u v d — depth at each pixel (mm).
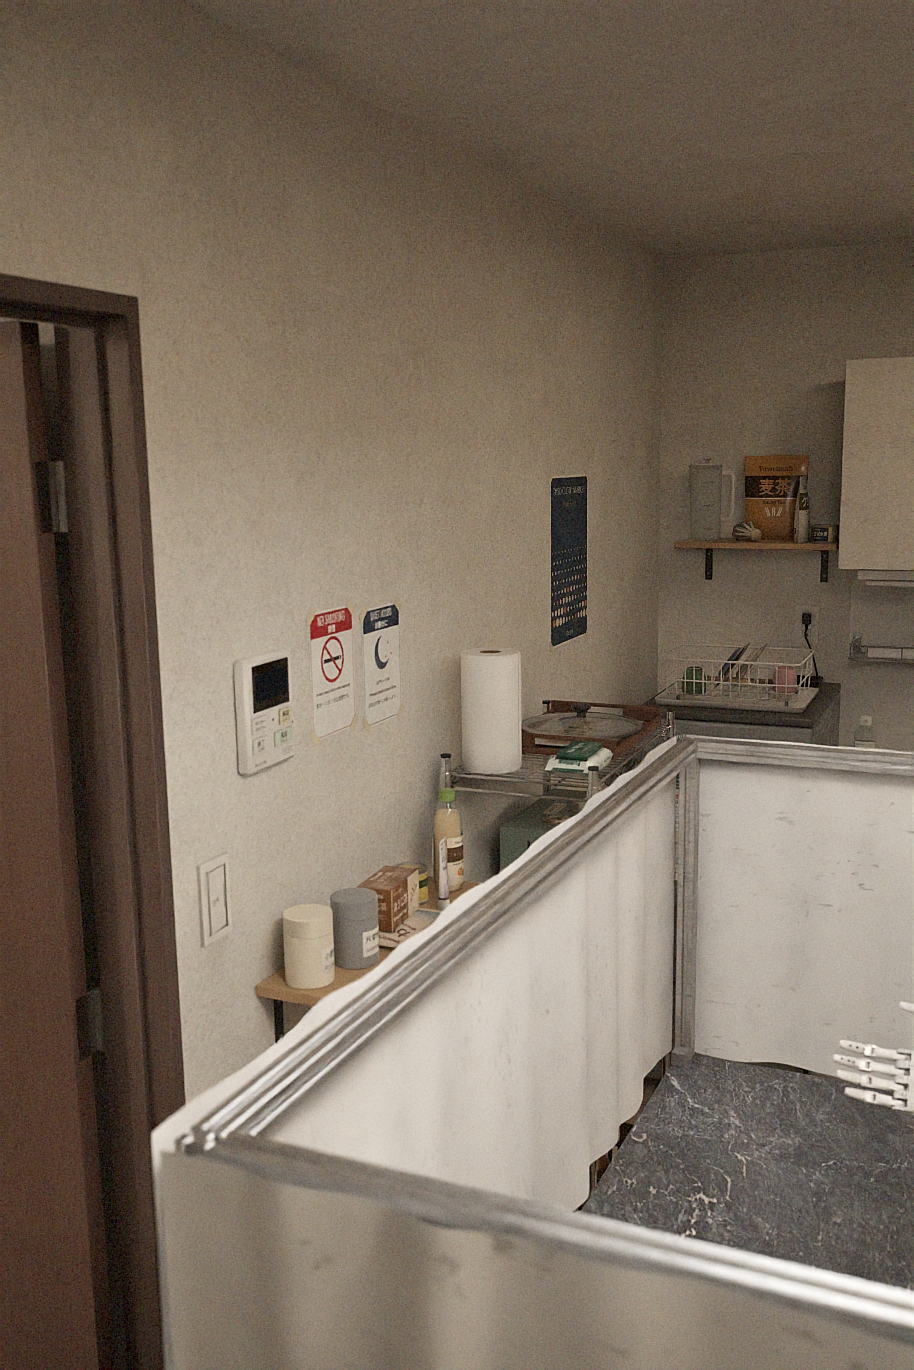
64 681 1781
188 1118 982
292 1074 1027
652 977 2236
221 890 1825
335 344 2052
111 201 1534
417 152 2285
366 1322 872
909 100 2146
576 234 3110
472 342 2561
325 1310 880
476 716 2418
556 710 2931
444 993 1405
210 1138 935
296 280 1932
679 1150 2010
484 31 1766
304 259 1950
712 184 2792
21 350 1570
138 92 1568
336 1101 1203
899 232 3443
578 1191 1859
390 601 2288
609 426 3451
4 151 1370
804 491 3644
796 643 3889
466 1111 1494
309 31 1755
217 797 1815
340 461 2090
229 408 1787
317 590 2044
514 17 1711
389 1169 888
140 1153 1775
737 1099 2166
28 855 1706
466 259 2511
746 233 3423
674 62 1918
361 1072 1227
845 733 3884
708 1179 1929
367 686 2222
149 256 1606
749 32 1786
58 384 1618
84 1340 1826
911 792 2104
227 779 1836
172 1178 919
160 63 1604
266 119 1832
